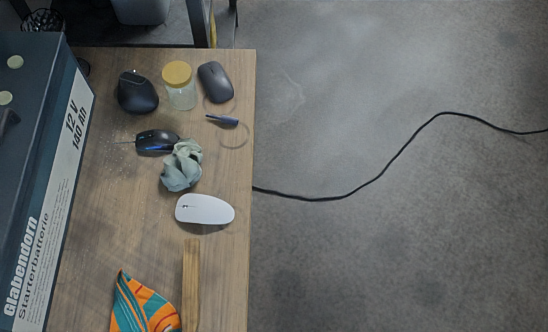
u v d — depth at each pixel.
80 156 0.915
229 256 0.845
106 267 0.836
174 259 0.843
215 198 0.876
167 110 0.984
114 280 0.826
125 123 0.970
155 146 0.931
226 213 0.867
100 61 1.042
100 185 0.908
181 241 0.858
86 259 0.843
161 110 0.984
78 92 0.899
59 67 0.821
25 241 0.713
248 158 0.934
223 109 0.985
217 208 0.864
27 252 0.719
